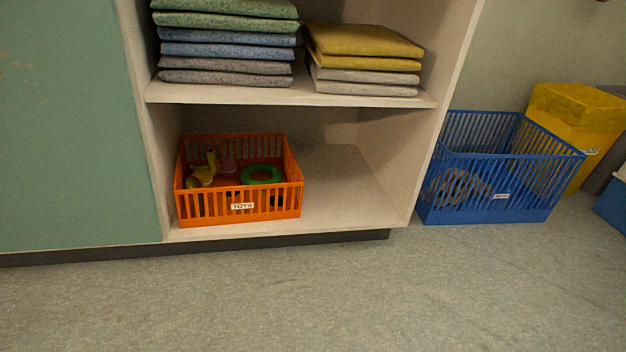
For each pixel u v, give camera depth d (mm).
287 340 804
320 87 771
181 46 700
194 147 1266
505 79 1416
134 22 637
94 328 780
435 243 1140
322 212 1028
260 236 939
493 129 1557
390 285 973
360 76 771
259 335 807
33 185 702
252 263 987
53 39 564
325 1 1087
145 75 703
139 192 762
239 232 920
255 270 967
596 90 1390
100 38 577
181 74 732
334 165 1263
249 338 799
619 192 1297
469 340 854
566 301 992
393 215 1052
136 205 779
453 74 773
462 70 1352
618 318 960
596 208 1384
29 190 706
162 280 907
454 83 787
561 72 1453
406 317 891
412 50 767
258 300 887
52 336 755
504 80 1418
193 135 1078
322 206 1052
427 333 858
